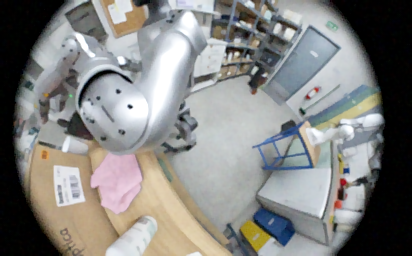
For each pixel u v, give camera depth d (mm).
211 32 890
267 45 1134
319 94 802
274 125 1362
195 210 610
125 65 205
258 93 1752
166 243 105
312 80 824
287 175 658
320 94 777
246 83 1888
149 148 62
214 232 504
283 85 1630
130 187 147
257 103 1576
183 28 56
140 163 195
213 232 504
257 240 347
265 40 1092
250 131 1258
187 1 324
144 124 50
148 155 207
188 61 71
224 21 611
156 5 55
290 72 1252
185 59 66
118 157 187
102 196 128
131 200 146
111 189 145
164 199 164
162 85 59
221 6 495
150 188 171
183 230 130
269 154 1103
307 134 430
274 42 1057
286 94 1684
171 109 68
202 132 1196
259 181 926
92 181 130
